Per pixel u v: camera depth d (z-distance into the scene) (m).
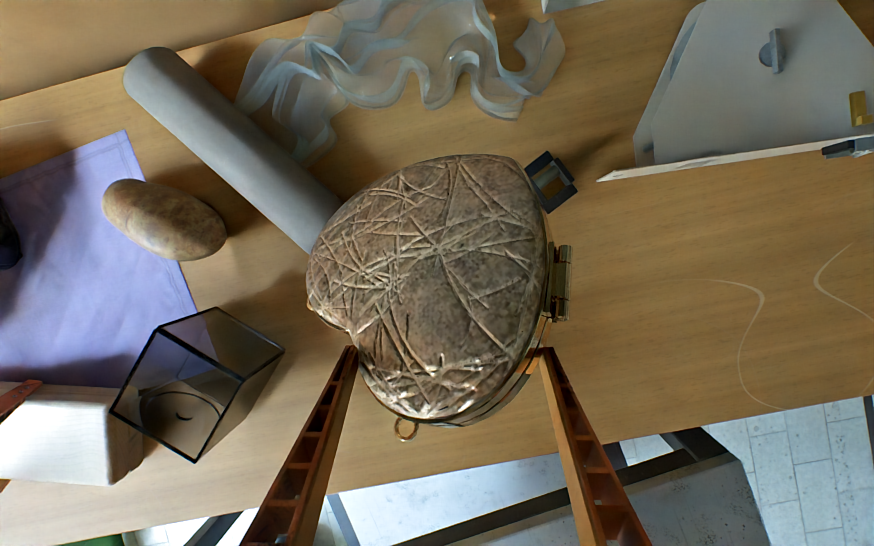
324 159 0.365
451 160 0.208
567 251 0.174
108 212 0.329
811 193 0.345
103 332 0.391
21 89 0.422
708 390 0.364
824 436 1.114
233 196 0.373
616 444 0.942
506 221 0.177
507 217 0.177
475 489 0.847
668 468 0.381
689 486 0.360
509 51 0.348
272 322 0.382
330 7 0.403
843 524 1.133
